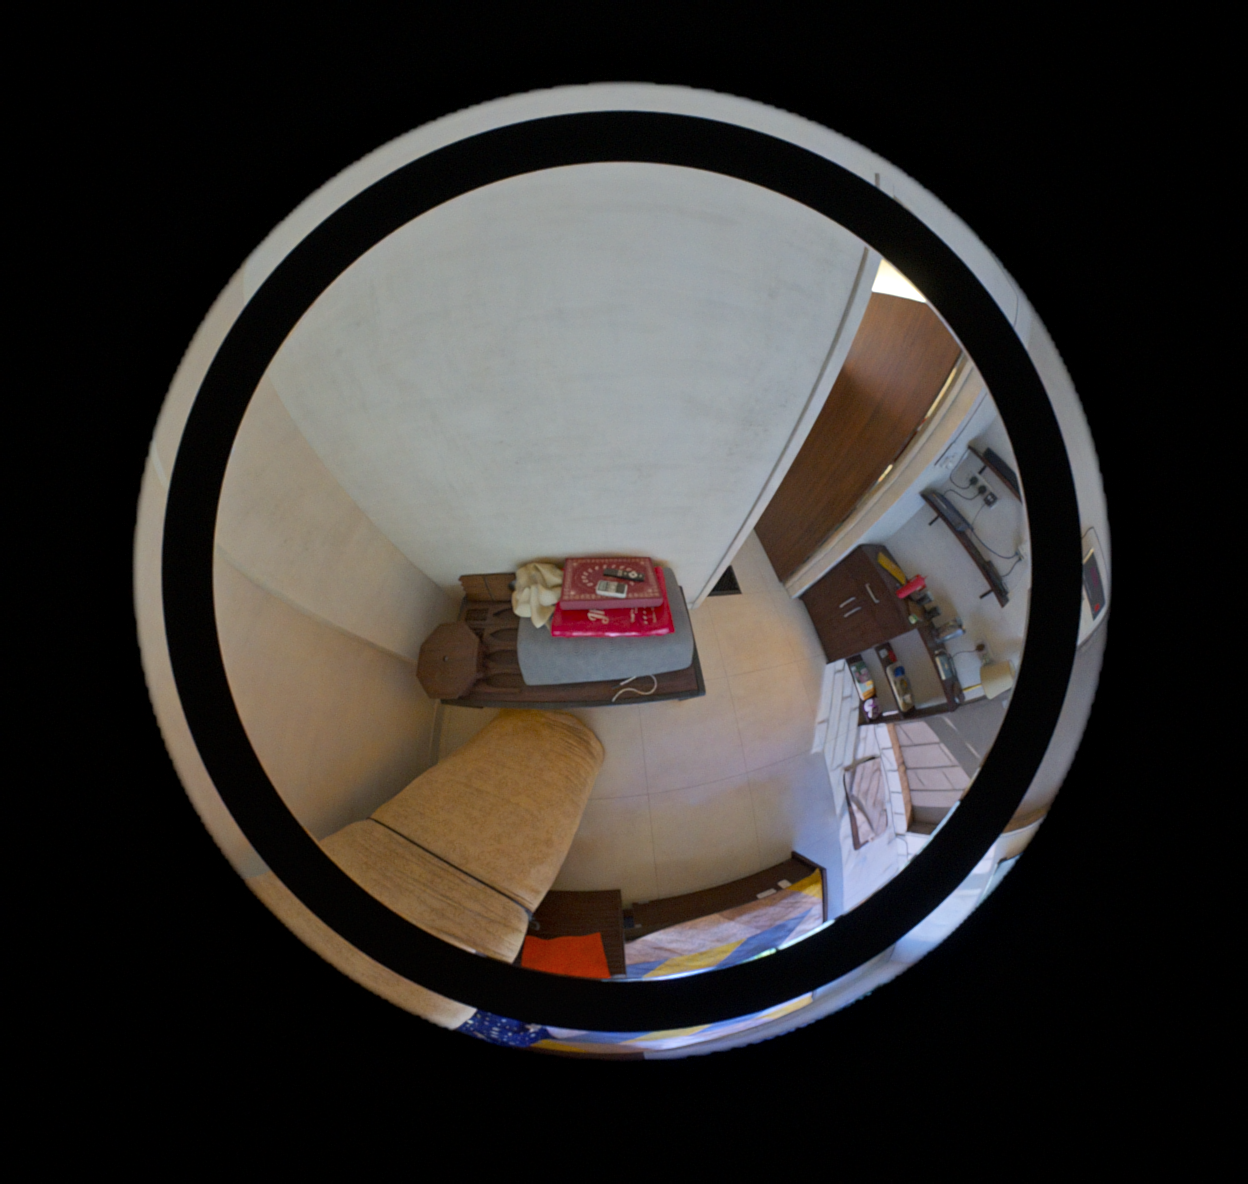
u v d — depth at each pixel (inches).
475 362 15.20
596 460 25.80
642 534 37.46
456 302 10.71
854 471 39.29
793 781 37.82
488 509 29.84
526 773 29.90
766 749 42.82
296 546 15.10
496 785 26.28
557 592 36.06
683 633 35.42
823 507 50.10
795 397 19.34
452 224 5.46
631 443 24.33
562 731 39.94
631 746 44.18
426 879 10.29
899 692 34.45
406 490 24.65
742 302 12.49
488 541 35.20
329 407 13.15
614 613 35.11
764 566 74.09
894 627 34.56
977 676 18.86
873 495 36.43
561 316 13.47
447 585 44.87
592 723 46.73
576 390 18.99
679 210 6.80
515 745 34.01
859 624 43.91
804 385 18.08
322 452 16.53
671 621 34.45
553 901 21.84
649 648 34.71
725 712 48.34
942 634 27.01
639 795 38.23
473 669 32.98
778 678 52.64
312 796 10.54
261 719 8.33
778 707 48.36
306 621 17.83
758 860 28.18
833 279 8.84
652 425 22.66
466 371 15.64
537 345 15.14
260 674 9.94
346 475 20.20
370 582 27.15
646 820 35.17
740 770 40.57
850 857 23.36
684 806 36.74
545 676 34.74
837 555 48.13
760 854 28.96
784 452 24.88
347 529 22.84
